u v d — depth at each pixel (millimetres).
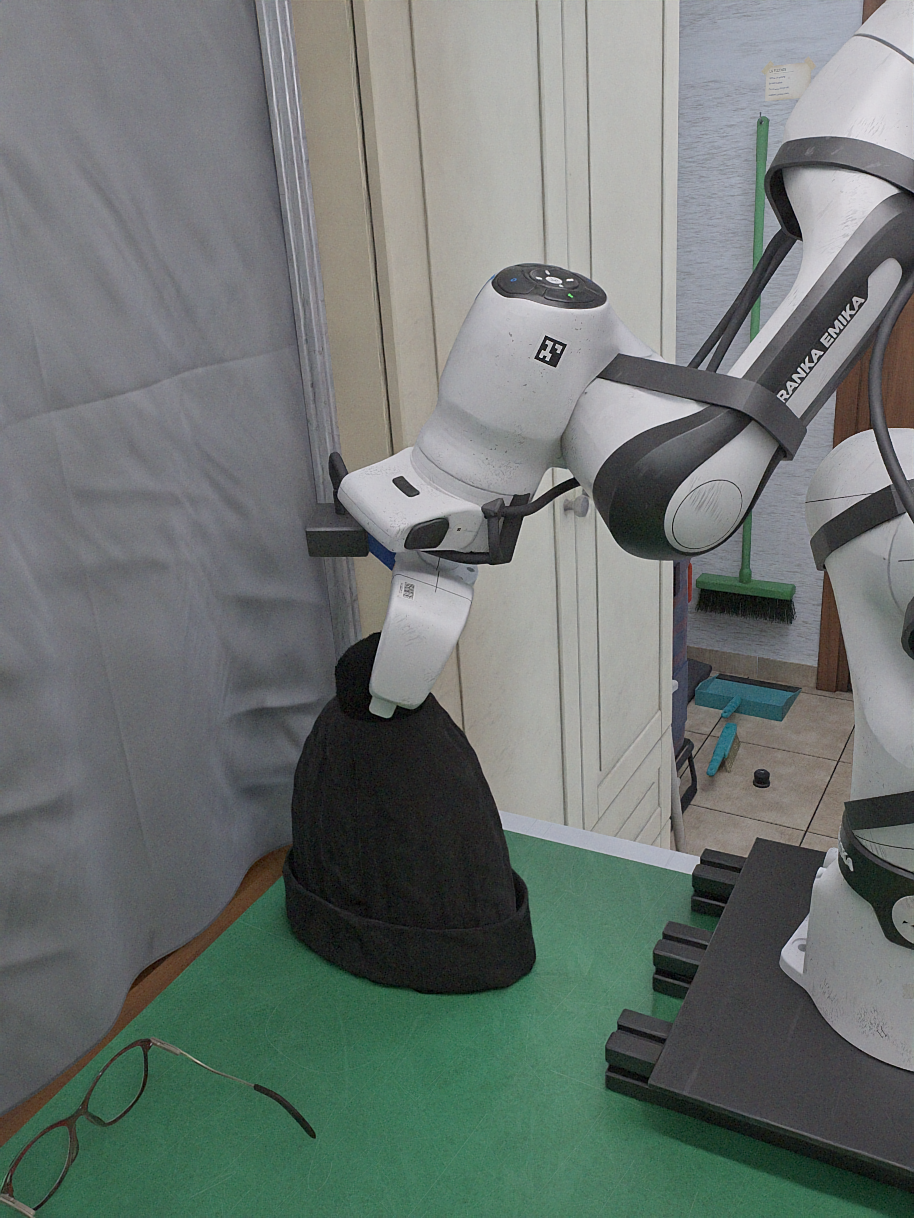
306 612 1005
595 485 683
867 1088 691
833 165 635
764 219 2718
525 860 1011
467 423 681
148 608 841
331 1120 753
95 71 730
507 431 675
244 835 1014
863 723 673
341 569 1007
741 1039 735
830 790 2635
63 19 704
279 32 835
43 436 746
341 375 1077
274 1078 791
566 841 1039
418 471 713
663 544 662
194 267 848
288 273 934
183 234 834
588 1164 707
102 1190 714
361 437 1093
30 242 713
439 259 1086
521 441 682
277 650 991
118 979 864
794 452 660
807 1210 667
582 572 1514
